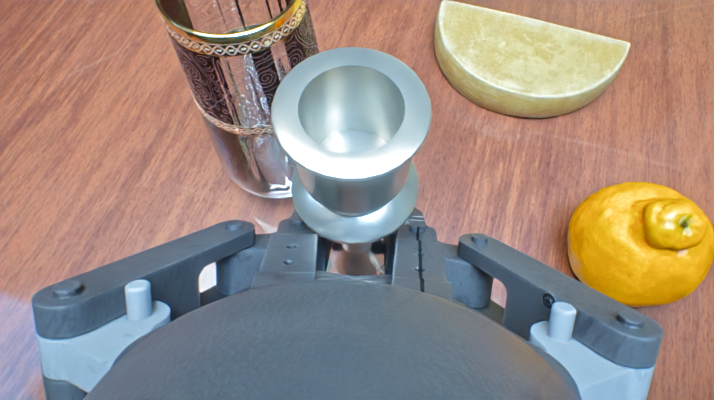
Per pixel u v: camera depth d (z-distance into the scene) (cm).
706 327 27.9
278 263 10.5
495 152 32.9
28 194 31.2
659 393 26.3
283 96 10.2
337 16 38.4
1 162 32.2
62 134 33.2
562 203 31.3
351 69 10.7
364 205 11.2
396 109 11.0
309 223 12.6
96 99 34.6
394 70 10.5
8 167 32.0
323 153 9.6
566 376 8.4
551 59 32.9
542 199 31.4
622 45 33.3
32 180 31.6
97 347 9.3
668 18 38.6
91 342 9.5
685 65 36.5
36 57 36.2
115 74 35.6
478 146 33.1
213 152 32.7
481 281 13.7
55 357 9.6
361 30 37.8
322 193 11.0
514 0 39.4
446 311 5.3
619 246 23.9
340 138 12.8
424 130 9.8
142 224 30.3
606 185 31.9
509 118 34.2
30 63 35.9
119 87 35.1
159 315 10.5
